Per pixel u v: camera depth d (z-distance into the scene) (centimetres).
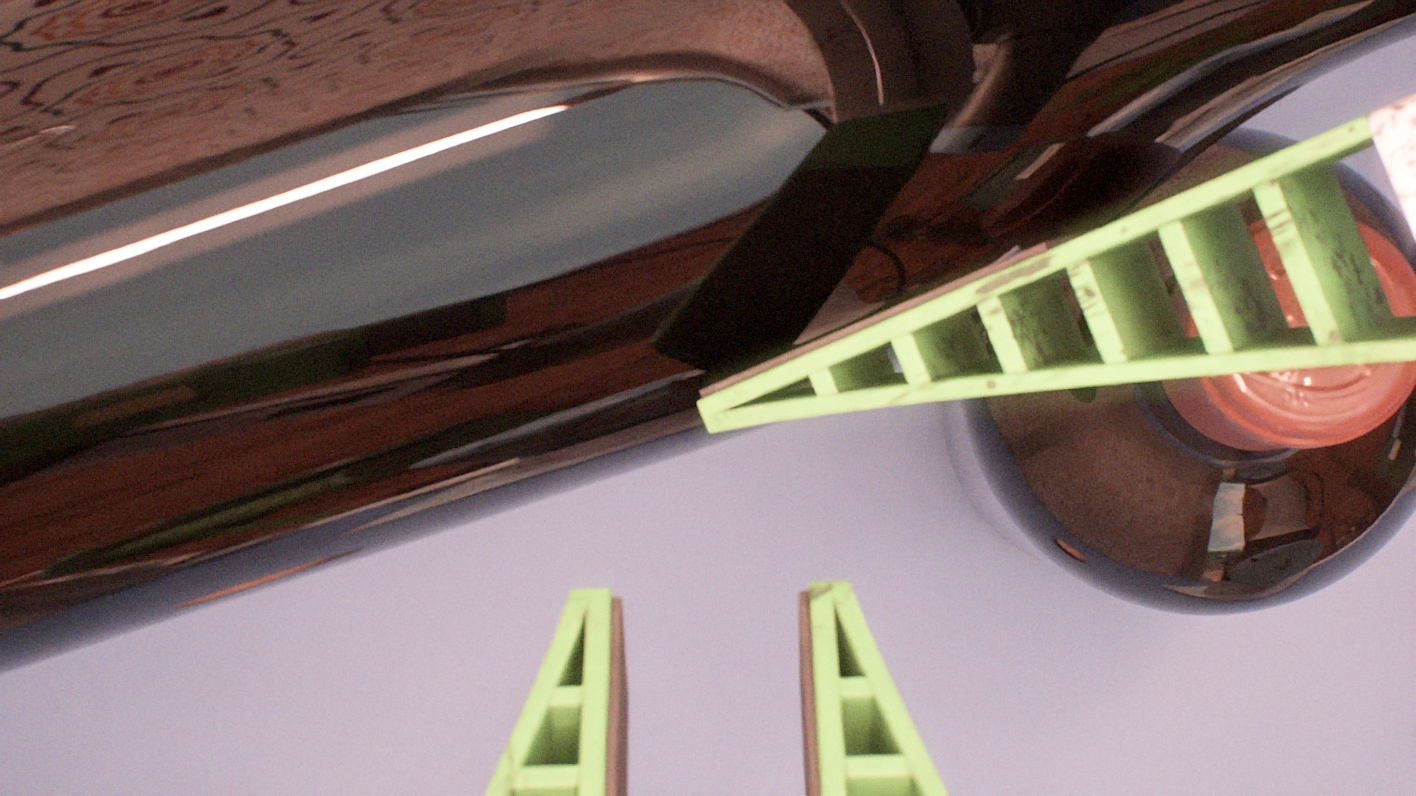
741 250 32.5
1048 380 30.3
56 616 31.6
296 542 32.4
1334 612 64.9
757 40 32.3
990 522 61.4
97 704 66.1
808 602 27.5
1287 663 64.9
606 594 27.6
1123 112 35.1
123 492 30.6
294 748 65.8
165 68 30.8
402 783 65.7
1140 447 42.8
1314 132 65.5
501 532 65.9
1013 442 44.3
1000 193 34.1
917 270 33.9
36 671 66.2
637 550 65.7
